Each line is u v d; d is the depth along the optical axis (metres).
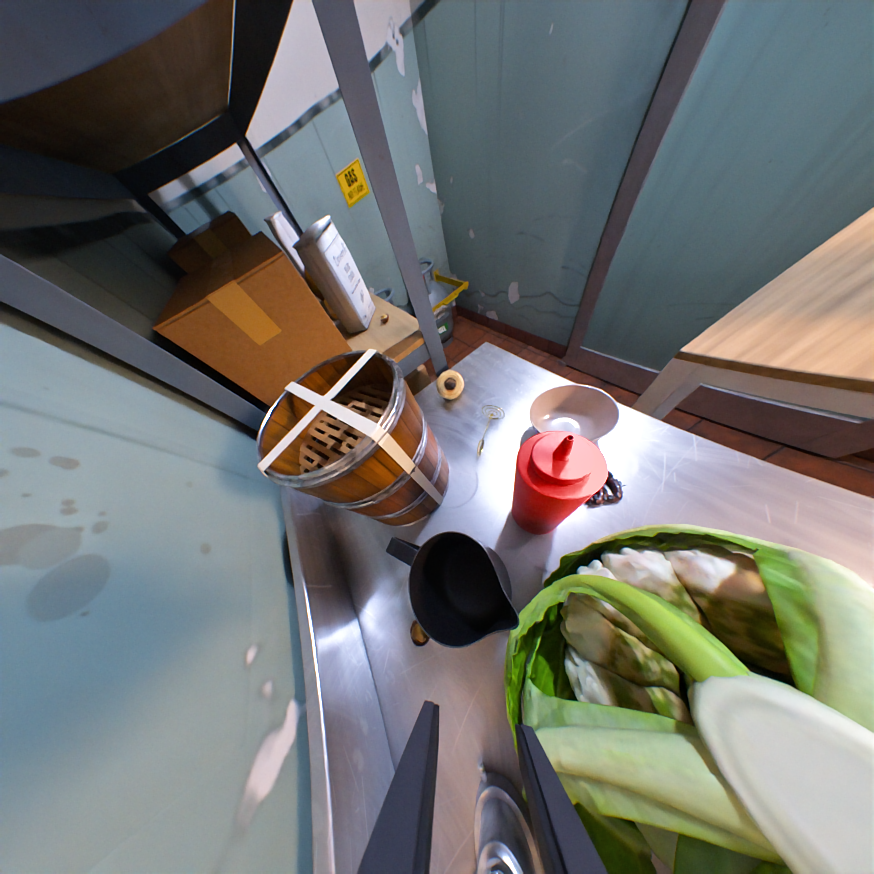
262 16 0.350
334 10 0.226
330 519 0.378
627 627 0.148
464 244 1.555
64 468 0.192
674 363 0.389
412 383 0.648
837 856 0.080
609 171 0.853
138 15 0.197
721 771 0.090
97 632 0.154
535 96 0.914
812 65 0.587
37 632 0.142
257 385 0.425
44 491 0.177
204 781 0.154
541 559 0.253
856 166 0.601
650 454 0.271
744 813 0.089
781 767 0.086
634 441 0.283
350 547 0.339
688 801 0.096
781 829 0.084
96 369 0.269
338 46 0.234
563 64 0.833
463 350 1.856
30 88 0.195
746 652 0.132
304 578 0.254
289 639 0.236
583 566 0.188
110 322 0.257
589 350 1.236
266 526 0.302
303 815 0.181
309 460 0.268
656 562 0.151
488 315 1.788
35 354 0.237
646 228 0.832
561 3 0.795
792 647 0.097
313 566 0.277
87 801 0.130
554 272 1.177
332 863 0.157
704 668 0.099
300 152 1.154
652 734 0.105
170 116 0.587
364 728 0.211
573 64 0.817
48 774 0.127
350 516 0.367
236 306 0.345
